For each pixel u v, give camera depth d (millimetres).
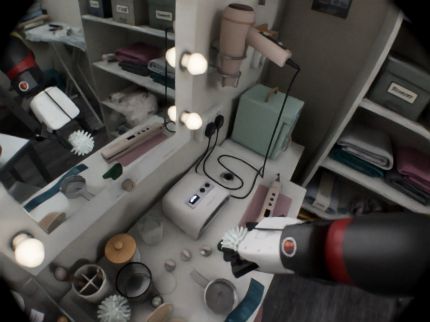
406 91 656
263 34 500
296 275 1312
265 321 1110
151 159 516
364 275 194
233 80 623
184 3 365
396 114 707
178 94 489
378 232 195
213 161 890
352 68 974
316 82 1109
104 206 439
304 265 237
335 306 1188
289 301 1196
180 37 403
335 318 1138
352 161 960
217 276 578
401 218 191
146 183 633
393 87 677
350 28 878
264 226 385
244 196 776
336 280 236
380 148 877
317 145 1323
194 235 625
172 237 642
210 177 820
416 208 833
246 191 799
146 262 581
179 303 518
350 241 214
